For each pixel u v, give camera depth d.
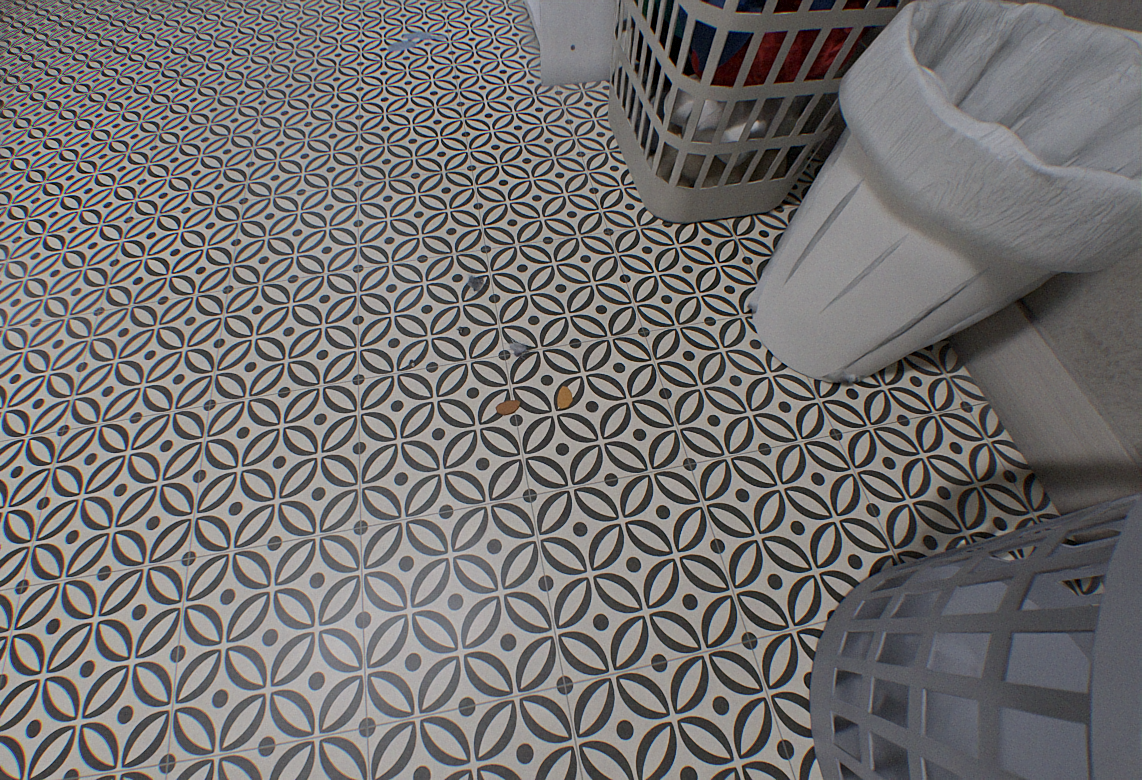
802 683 0.380
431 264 0.587
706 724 0.367
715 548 0.431
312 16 0.887
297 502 0.448
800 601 0.409
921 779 0.225
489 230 0.615
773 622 0.402
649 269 0.585
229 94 0.764
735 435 0.483
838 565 0.423
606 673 0.384
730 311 0.556
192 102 0.755
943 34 0.326
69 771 0.343
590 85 0.772
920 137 0.267
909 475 0.463
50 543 0.426
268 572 0.418
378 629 0.398
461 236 0.610
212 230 0.616
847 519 0.443
